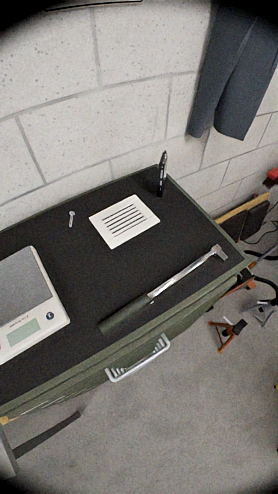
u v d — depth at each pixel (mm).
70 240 523
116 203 585
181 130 657
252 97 506
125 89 459
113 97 460
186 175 866
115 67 405
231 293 1455
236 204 1426
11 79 321
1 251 504
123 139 573
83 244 517
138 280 473
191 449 994
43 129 433
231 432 1033
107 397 1127
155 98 518
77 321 425
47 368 377
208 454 978
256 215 1418
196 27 402
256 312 1387
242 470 925
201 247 519
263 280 1474
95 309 439
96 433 1028
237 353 1256
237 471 924
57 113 422
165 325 479
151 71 451
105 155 583
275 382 1162
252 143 935
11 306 398
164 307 444
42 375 370
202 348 1273
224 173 1017
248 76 467
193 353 1258
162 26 372
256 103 514
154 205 584
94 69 387
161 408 1104
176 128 639
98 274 478
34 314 399
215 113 608
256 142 946
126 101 485
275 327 1334
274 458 946
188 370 1209
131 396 1134
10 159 441
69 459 950
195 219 562
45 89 370
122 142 579
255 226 1531
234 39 387
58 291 456
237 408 1098
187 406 1109
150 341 511
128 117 525
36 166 493
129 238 523
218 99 529
